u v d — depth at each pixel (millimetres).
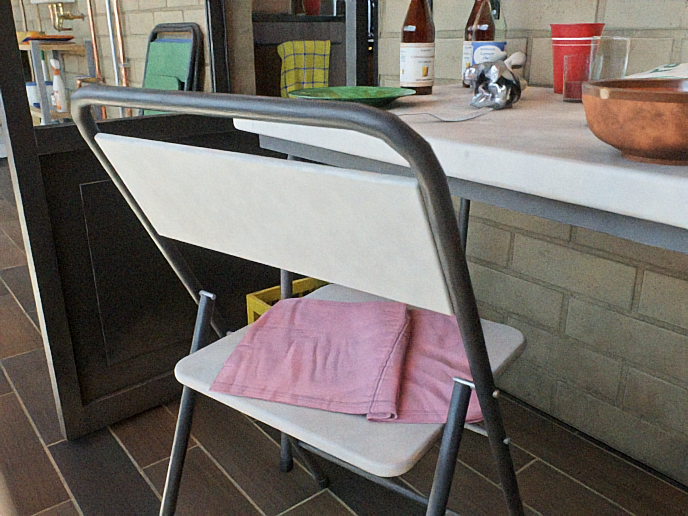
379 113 424
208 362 791
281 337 847
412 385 729
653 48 1091
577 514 1155
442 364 773
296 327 875
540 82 1280
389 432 649
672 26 1058
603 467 1278
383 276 558
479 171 631
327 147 828
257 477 1260
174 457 851
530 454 1321
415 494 981
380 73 1649
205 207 652
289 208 563
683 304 1146
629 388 1271
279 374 756
